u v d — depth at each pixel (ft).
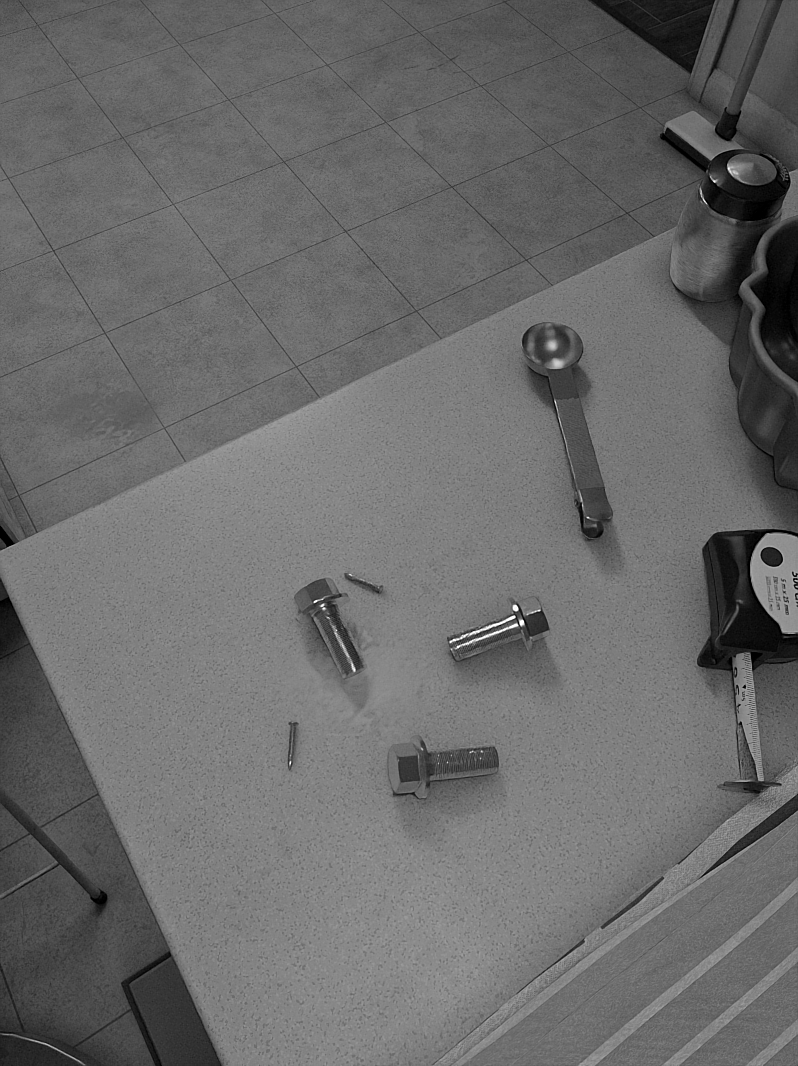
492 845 1.414
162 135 7.077
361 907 1.364
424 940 1.341
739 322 1.711
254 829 1.424
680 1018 1.189
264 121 7.182
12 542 4.496
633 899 1.315
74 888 4.119
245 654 1.583
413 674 1.565
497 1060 1.168
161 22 7.930
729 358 1.802
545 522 1.733
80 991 3.897
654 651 1.591
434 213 6.608
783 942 1.239
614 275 2.096
